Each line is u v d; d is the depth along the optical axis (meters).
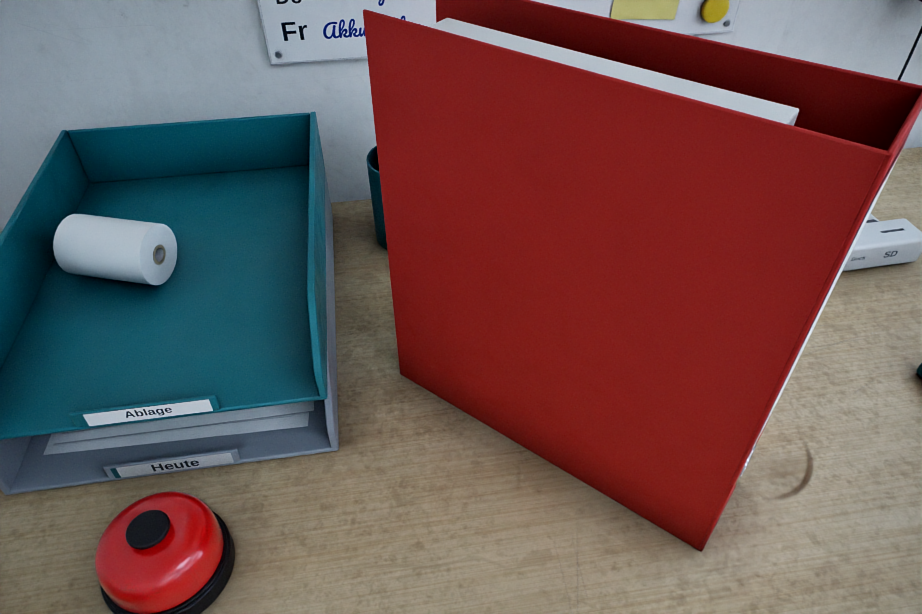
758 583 0.462
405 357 0.584
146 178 0.727
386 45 0.395
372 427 0.563
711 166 0.312
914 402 0.578
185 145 0.709
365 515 0.503
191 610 0.441
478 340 0.503
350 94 0.756
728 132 0.298
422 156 0.429
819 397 0.583
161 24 0.678
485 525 0.496
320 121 0.772
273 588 0.463
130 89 0.716
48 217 0.623
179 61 0.704
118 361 0.528
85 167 0.708
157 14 0.671
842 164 0.277
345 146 0.798
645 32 0.368
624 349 0.413
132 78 0.709
